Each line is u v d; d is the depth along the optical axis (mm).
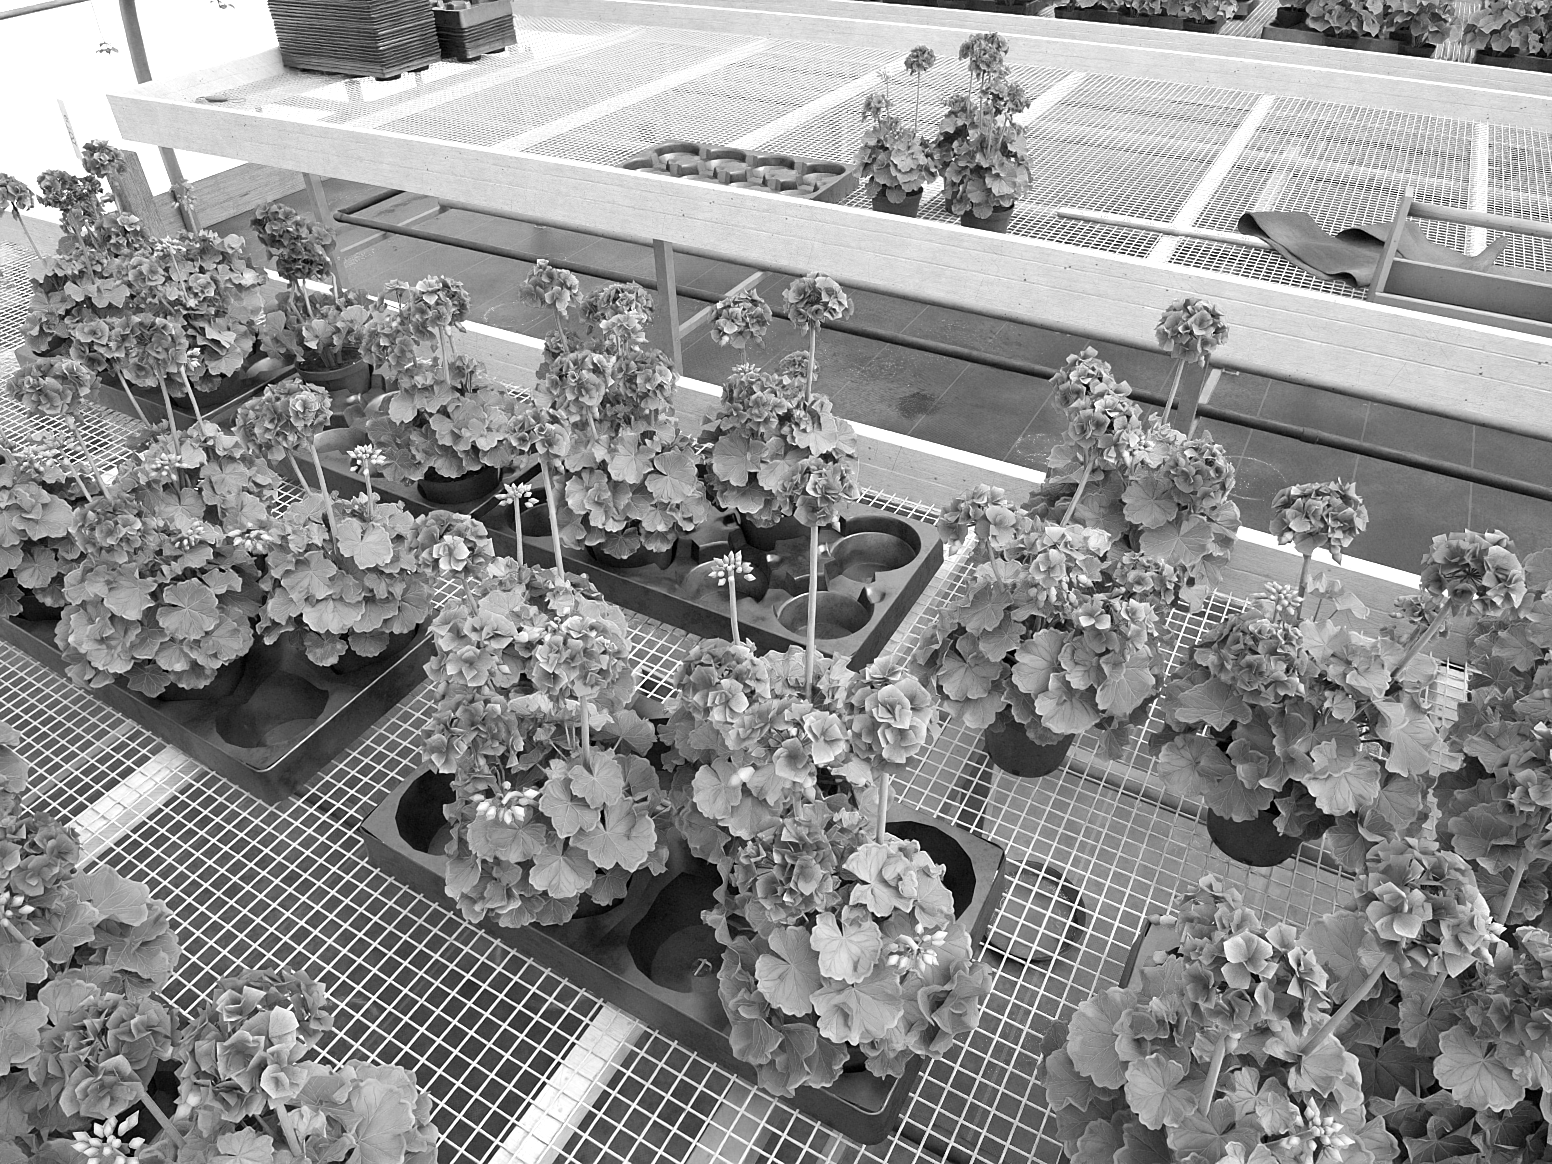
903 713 614
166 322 1004
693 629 1176
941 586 1295
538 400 1274
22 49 3662
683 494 1141
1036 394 3202
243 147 2918
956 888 908
